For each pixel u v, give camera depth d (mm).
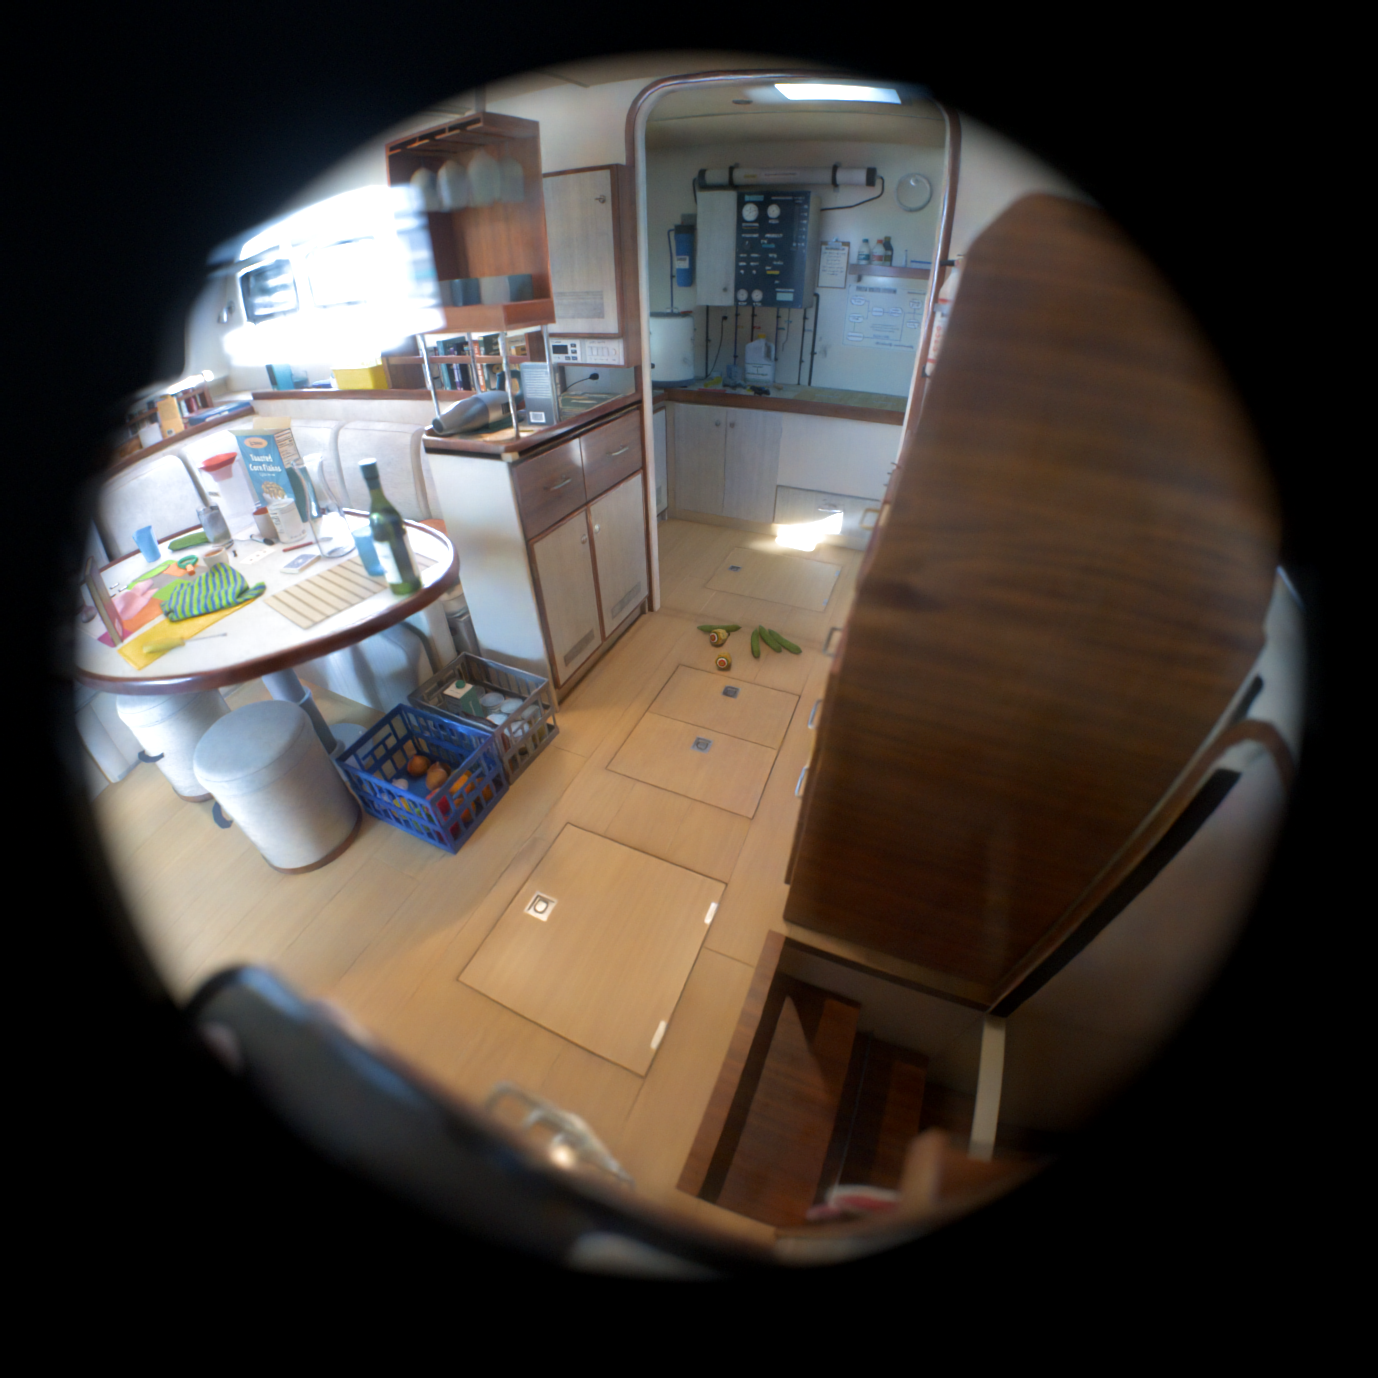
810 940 1276
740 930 1299
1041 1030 1123
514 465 1390
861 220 2458
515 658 1826
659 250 2903
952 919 1069
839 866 1109
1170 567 557
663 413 2875
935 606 708
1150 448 503
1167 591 573
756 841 1502
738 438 2858
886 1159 1192
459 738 1577
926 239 2398
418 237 1216
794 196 2300
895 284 2575
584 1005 1155
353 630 1075
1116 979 927
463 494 1487
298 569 1286
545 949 1257
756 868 1435
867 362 2852
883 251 2428
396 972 1193
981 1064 1072
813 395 2806
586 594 1871
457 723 1534
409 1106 292
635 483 2008
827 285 2676
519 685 1778
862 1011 1378
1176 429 481
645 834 1520
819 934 1288
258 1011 326
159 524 1958
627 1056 1072
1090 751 731
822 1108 1145
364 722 1875
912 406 1574
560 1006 1152
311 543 1421
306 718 1327
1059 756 757
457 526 1570
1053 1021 1085
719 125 2102
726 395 2752
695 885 1396
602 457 1752
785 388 2953
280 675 1476
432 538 1436
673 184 2663
